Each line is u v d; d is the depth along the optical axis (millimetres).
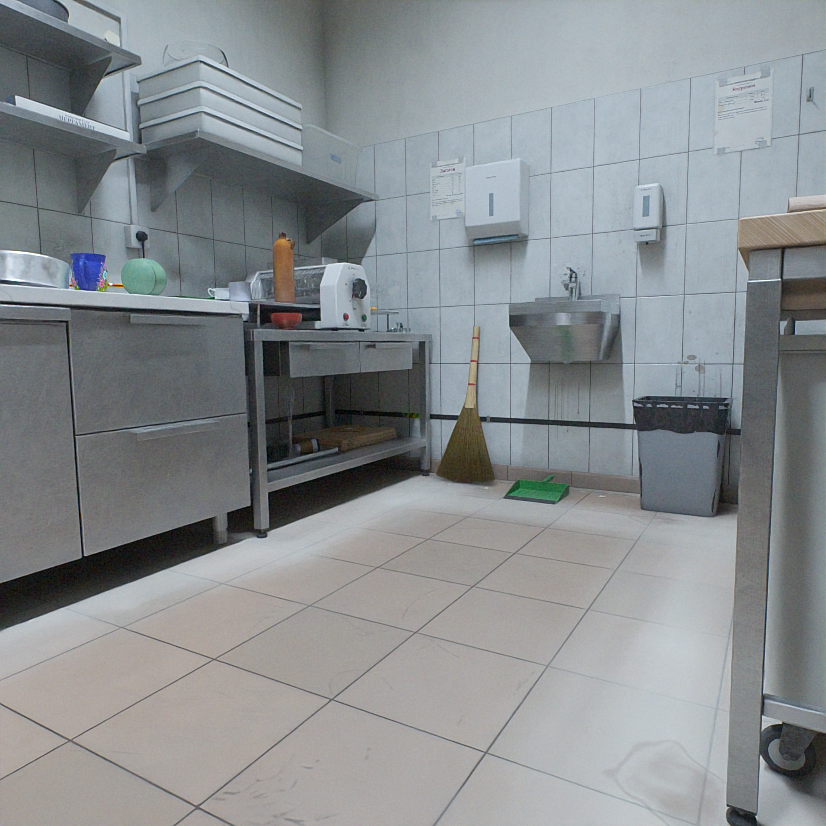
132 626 1563
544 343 2751
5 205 2117
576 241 2913
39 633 1531
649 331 2788
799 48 2414
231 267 2997
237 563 2013
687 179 2653
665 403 2471
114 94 2442
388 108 3349
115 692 1262
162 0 2611
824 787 966
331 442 2978
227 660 1386
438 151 3225
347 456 2819
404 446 3115
